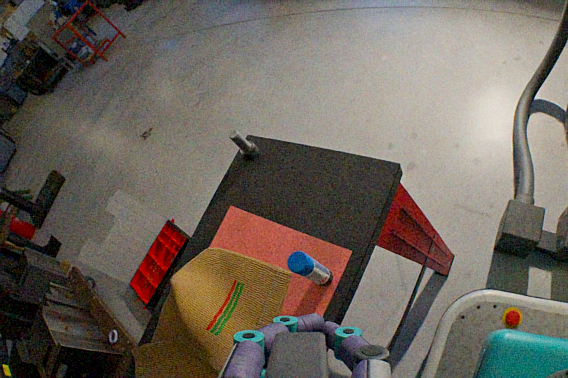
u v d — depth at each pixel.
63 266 1.799
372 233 0.420
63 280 1.632
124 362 1.068
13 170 4.126
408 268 0.925
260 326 0.425
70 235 2.015
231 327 0.437
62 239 2.060
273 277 0.452
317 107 1.418
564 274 0.671
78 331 1.077
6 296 1.477
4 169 4.545
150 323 0.525
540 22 1.039
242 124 1.608
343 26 1.623
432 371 0.567
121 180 1.957
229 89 1.823
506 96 1.000
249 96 1.695
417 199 1.011
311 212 0.480
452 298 0.819
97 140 2.500
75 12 3.272
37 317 1.012
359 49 1.475
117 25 4.642
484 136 0.984
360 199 0.452
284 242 0.475
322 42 1.634
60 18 3.319
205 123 1.772
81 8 3.146
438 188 0.991
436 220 0.949
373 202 0.440
